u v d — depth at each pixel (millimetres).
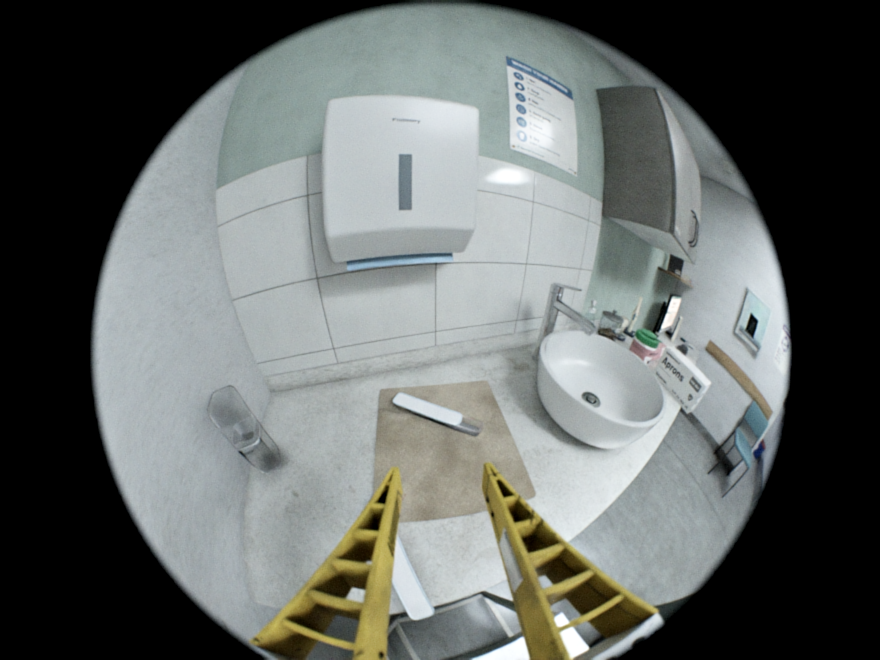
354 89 194
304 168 283
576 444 418
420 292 549
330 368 565
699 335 1106
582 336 604
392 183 283
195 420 193
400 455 408
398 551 233
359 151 231
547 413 506
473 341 689
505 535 61
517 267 601
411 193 303
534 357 708
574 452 401
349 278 465
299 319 468
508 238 539
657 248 777
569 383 568
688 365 440
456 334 662
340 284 465
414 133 237
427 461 399
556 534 51
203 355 248
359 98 162
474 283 586
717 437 759
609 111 250
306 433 433
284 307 436
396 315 561
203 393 233
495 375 638
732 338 645
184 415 166
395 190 292
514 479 360
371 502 75
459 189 322
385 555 53
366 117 193
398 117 209
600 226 613
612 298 880
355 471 371
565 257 636
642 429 286
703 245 779
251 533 197
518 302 675
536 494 331
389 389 573
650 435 393
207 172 136
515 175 434
